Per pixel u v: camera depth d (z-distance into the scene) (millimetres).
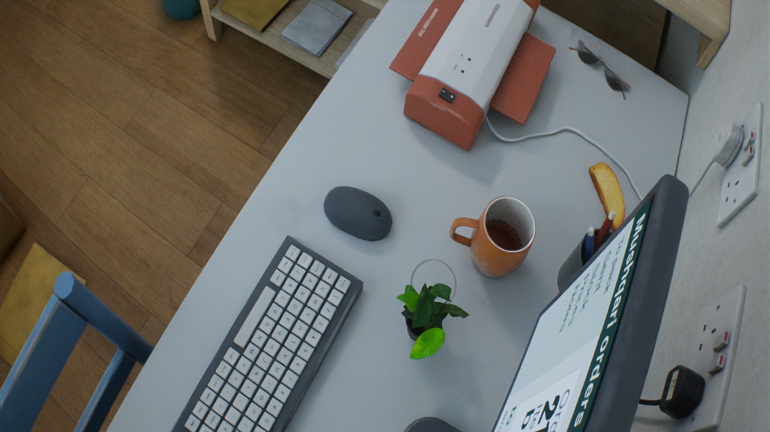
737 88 714
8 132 1624
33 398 562
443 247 780
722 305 504
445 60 842
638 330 307
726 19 846
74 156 1609
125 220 1533
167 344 682
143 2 1922
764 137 562
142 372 661
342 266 755
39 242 1468
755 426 359
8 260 1428
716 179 681
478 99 820
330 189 804
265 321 692
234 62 1820
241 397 645
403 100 885
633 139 899
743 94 681
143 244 1507
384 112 872
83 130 1654
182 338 688
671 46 1304
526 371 533
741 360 431
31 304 1346
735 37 795
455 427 672
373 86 892
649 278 323
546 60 907
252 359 668
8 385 520
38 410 575
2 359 1294
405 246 776
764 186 521
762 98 604
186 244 1522
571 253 734
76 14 1880
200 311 707
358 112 867
